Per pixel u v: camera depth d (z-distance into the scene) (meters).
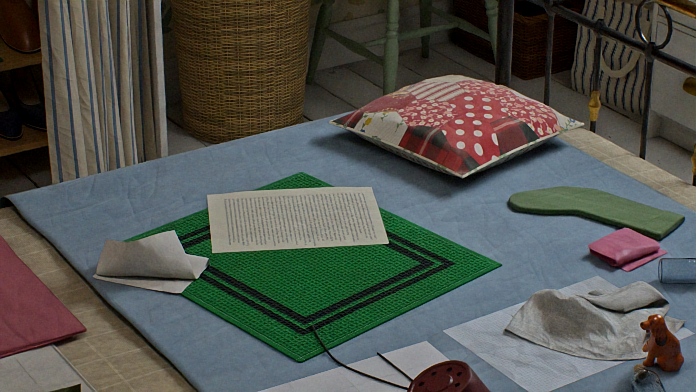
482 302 2.477
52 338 2.372
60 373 2.302
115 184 2.831
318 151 2.963
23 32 4.055
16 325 2.406
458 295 2.496
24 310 2.446
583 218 2.727
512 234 2.675
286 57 4.370
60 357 2.341
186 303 2.473
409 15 5.045
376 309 2.452
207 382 2.276
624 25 4.604
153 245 2.505
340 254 2.607
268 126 4.430
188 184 2.840
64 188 2.808
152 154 4.042
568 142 3.027
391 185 2.839
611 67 4.665
